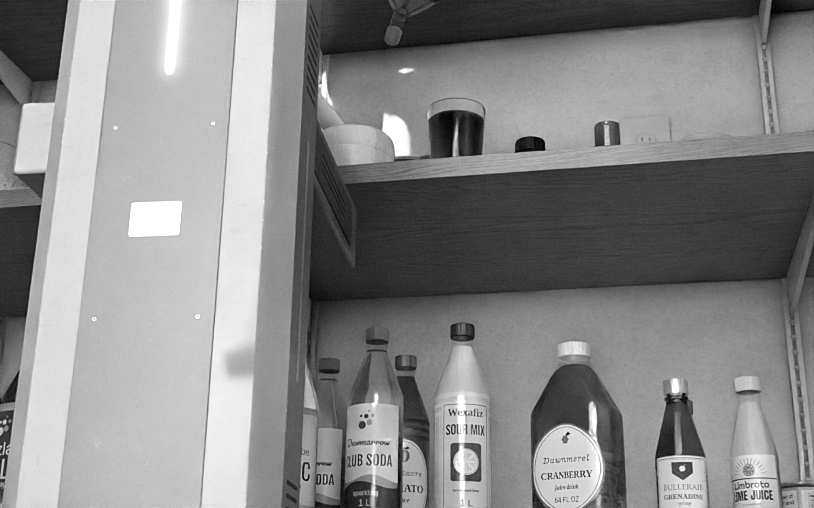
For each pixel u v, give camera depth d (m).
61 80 1.087
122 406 0.949
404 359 1.706
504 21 2.031
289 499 0.958
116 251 0.998
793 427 1.770
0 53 2.151
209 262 0.983
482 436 1.483
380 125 2.094
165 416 0.941
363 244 1.717
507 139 2.033
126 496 0.923
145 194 1.013
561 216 1.600
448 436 1.480
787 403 1.784
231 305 0.970
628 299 1.891
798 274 1.689
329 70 2.155
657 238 1.675
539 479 1.464
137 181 1.019
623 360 1.858
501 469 1.839
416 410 1.667
